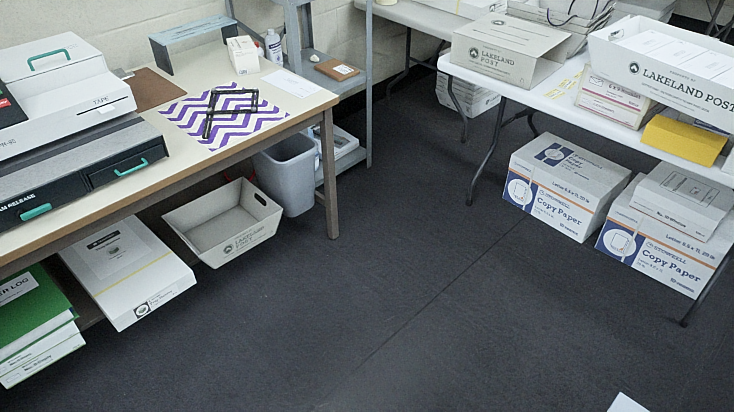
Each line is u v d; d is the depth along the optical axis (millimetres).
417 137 2963
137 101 1789
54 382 1767
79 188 1356
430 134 2988
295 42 1962
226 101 1795
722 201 1928
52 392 1739
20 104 1380
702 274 1978
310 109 1759
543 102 1851
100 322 1960
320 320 1971
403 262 2206
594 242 2305
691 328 1949
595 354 1860
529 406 1707
